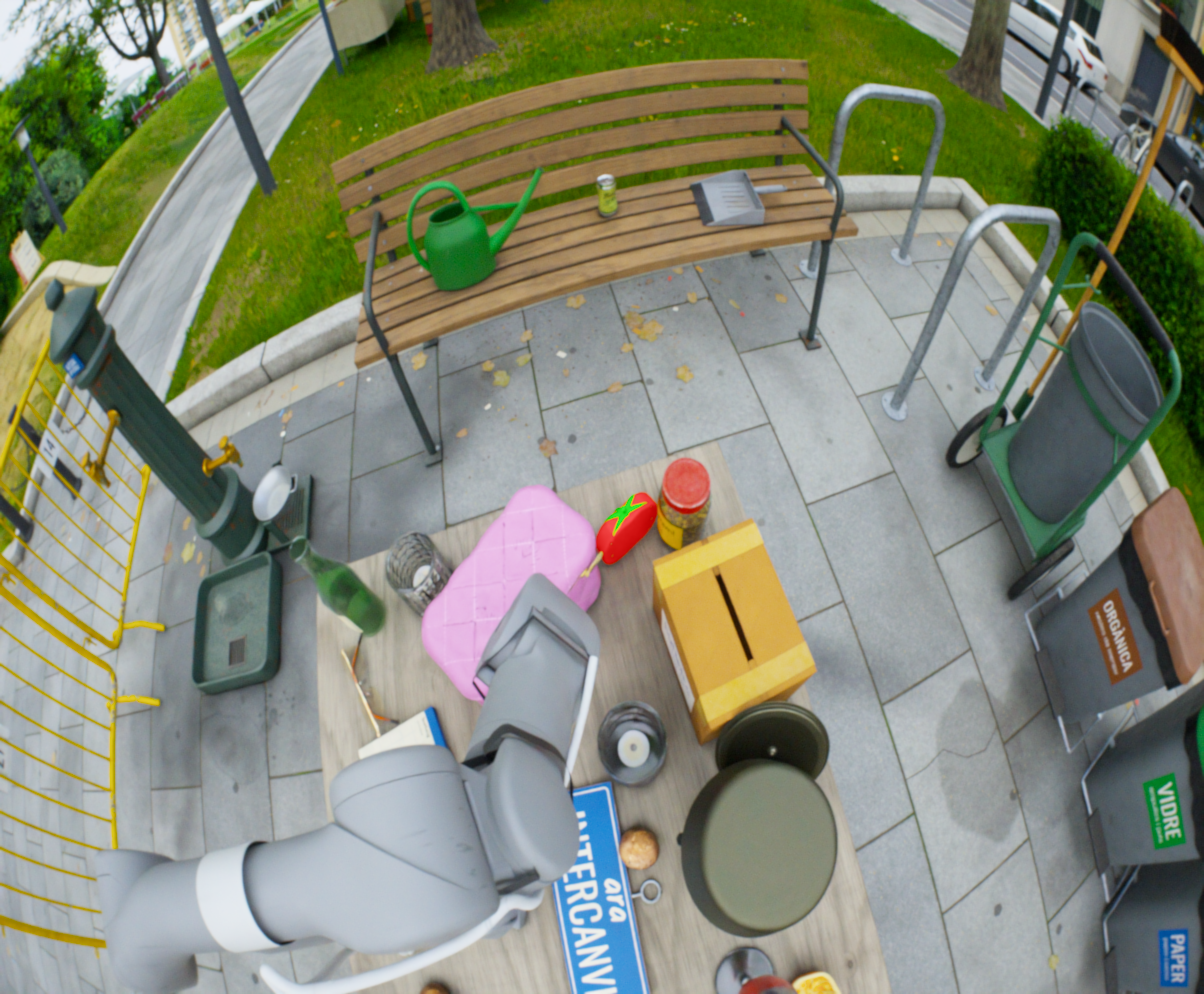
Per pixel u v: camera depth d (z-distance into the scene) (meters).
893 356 1.857
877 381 1.800
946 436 1.678
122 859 0.132
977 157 2.559
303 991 0.129
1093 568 1.386
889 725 1.262
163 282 2.821
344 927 0.141
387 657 0.648
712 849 0.397
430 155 1.371
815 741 0.466
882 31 4.030
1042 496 1.206
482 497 1.655
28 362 2.345
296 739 1.303
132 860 0.138
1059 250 2.127
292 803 1.211
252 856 0.145
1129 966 0.596
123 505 1.775
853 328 1.928
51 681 1.299
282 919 0.136
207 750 1.262
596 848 0.531
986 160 2.565
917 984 0.916
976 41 2.939
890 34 4.014
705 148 1.594
